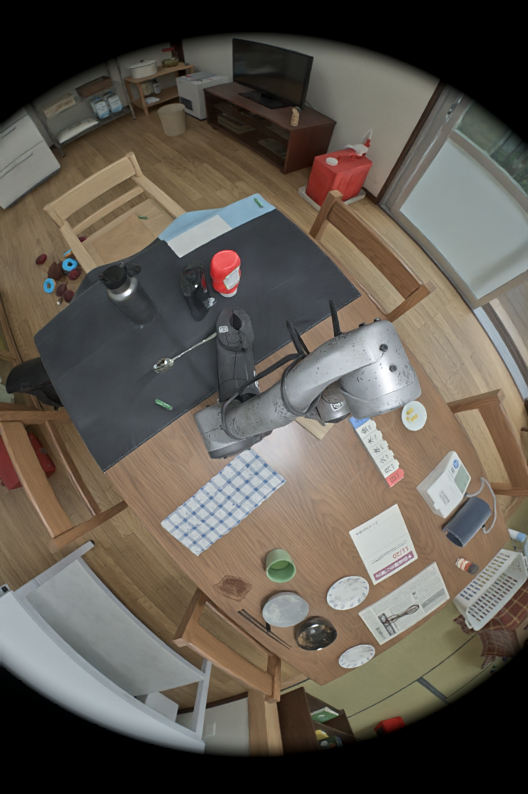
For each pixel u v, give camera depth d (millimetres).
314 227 790
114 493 1329
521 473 599
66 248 1491
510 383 1464
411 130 901
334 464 688
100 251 931
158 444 683
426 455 696
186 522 656
